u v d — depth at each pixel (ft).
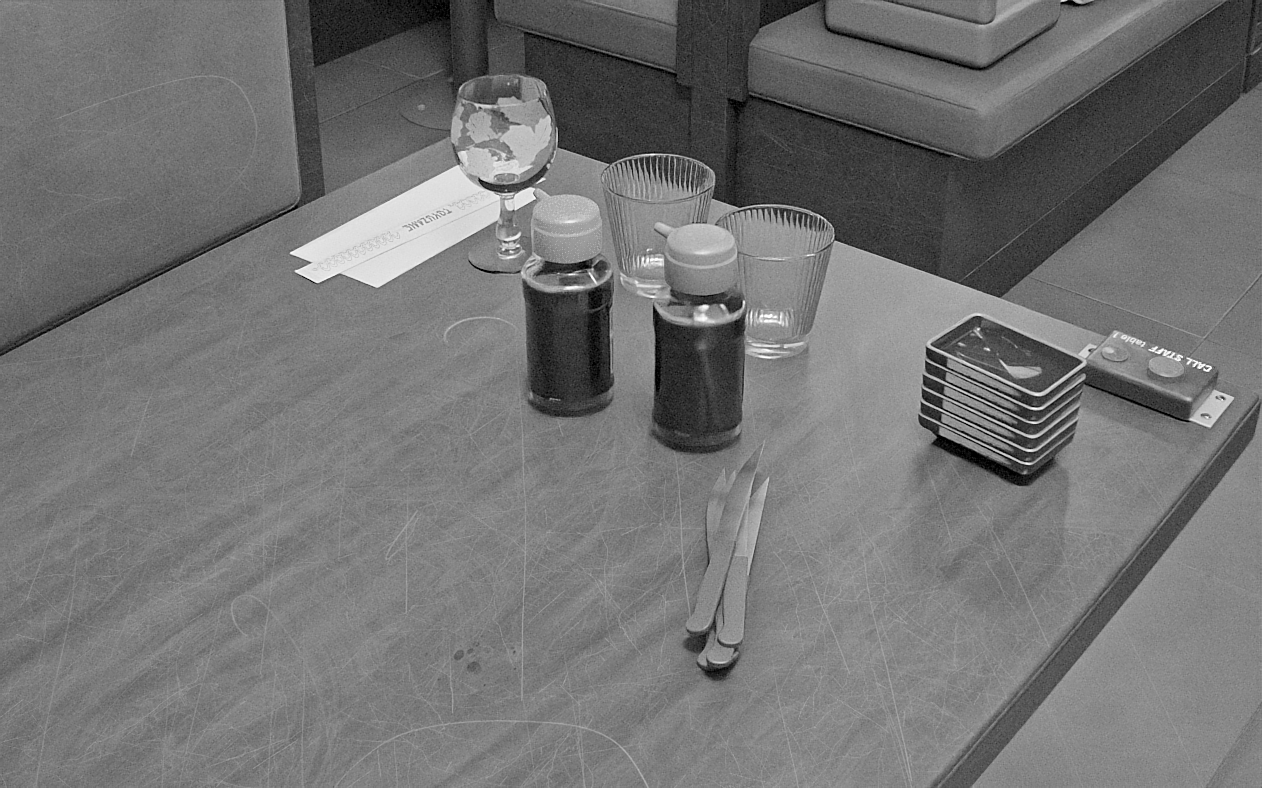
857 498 3.548
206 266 4.438
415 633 3.181
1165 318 9.100
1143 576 3.501
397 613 3.231
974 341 3.688
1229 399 3.860
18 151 5.118
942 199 8.293
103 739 2.915
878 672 3.084
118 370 3.990
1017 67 8.217
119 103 5.380
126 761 2.870
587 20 9.198
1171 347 8.829
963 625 3.194
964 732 2.943
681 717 2.988
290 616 3.220
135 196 5.578
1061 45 8.514
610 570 3.346
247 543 3.415
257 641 3.155
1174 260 9.686
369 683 3.060
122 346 4.086
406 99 11.633
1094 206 10.043
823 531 3.451
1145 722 6.391
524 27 9.539
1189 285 9.427
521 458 3.676
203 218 5.877
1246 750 4.194
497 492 3.569
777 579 3.320
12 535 3.426
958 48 8.085
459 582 3.313
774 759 2.895
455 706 3.011
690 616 3.226
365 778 2.852
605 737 2.944
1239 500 7.642
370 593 3.282
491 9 13.291
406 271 4.402
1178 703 6.476
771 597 3.273
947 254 8.516
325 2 12.105
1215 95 11.393
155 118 5.529
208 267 4.433
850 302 4.258
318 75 12.123
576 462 3.663
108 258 5.584
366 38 12.569
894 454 3.685
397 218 4.660
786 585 3.304
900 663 3.104
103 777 2.834
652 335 4.119
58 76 5.139
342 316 4.203
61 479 3.602
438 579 3.321
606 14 9.094
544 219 3.589
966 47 8.055
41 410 3.839
